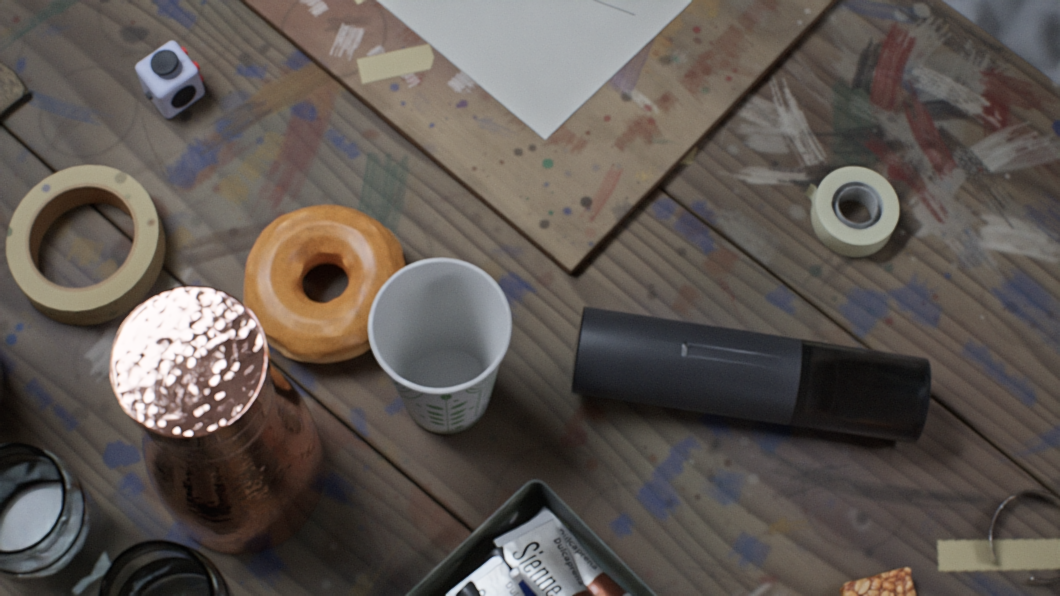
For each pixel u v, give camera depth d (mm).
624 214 1064
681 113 1092
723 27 1118
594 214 1063
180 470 876
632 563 988
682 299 1052
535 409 1023
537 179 1072
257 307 1009
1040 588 986
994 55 1126
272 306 1006
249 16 1125
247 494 901
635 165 1077
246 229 1064
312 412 1019
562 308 1048
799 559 991
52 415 1014
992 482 1011
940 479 1011
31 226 1036
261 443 876
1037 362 1041
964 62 1123
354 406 1021
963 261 1067
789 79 1114
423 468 1007
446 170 1077
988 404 1030
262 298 1009
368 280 1013
